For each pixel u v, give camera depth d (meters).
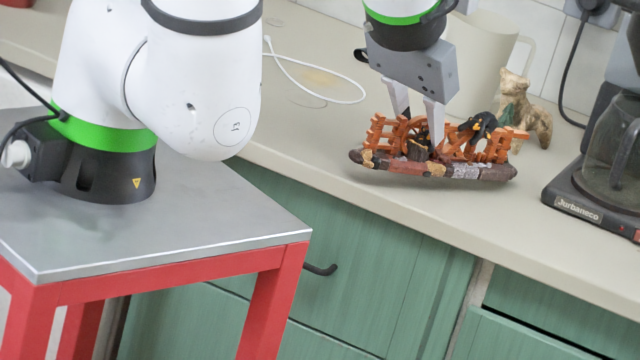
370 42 2.234
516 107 2.558
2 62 1.943
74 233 1.975
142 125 1.986
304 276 2.430
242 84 1.867
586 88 2.819
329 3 2.946
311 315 2.444
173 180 2.172
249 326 2.198
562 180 2.461
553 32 2.813
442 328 2.372
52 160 2.032
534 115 2.608
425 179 2.414
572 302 2.311
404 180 2.392
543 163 2.587
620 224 2.398
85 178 2.063
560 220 2.406
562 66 2.824
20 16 2.579
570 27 2.800
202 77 1.842
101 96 2.011
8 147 2.016
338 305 2.423
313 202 2.391
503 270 2.335
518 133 2.425
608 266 2.306
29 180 2.031
